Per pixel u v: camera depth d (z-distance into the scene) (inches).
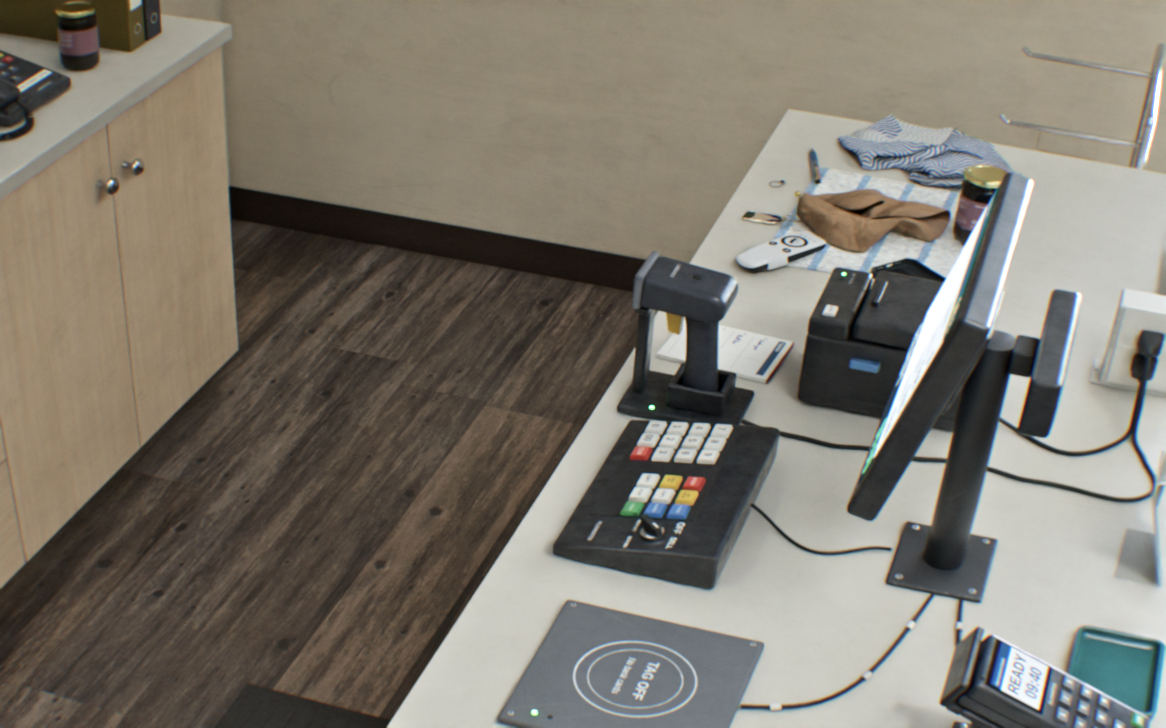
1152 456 83.23
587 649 69.84
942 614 72.83
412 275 165.75
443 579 127.74
